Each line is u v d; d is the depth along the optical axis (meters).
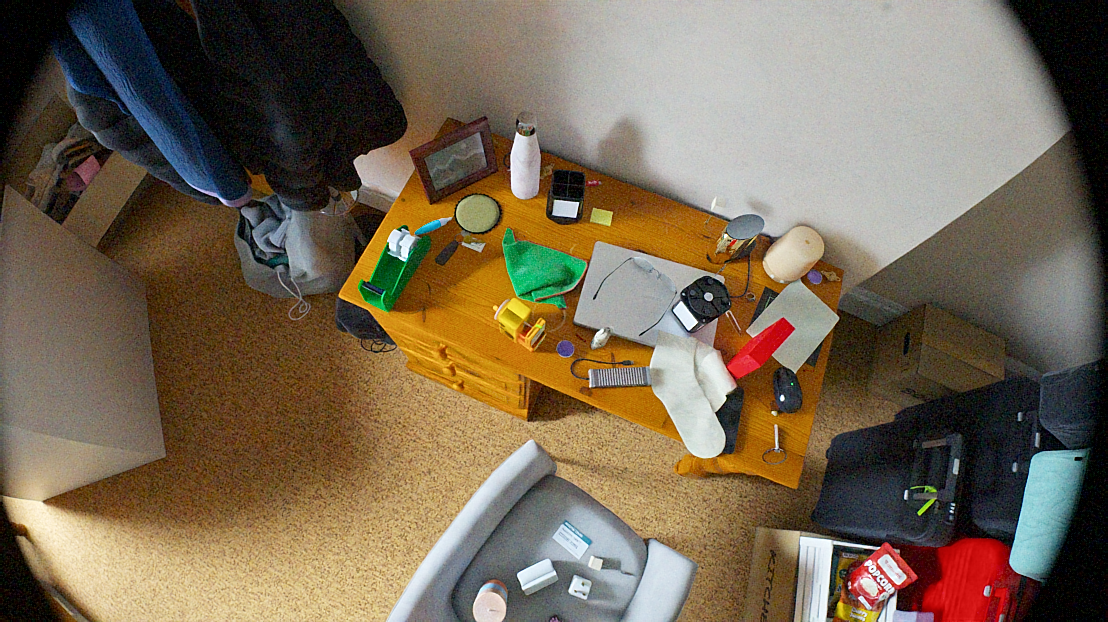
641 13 0.850
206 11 0.775
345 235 1.968
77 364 1.371
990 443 1.274
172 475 1.667
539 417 1.800
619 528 1.248
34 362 1.182
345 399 1.791
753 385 1.100
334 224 1.845
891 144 0.863
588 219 1.223
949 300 1.678
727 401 1.075
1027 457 1.152
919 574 1.316
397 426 1.768
